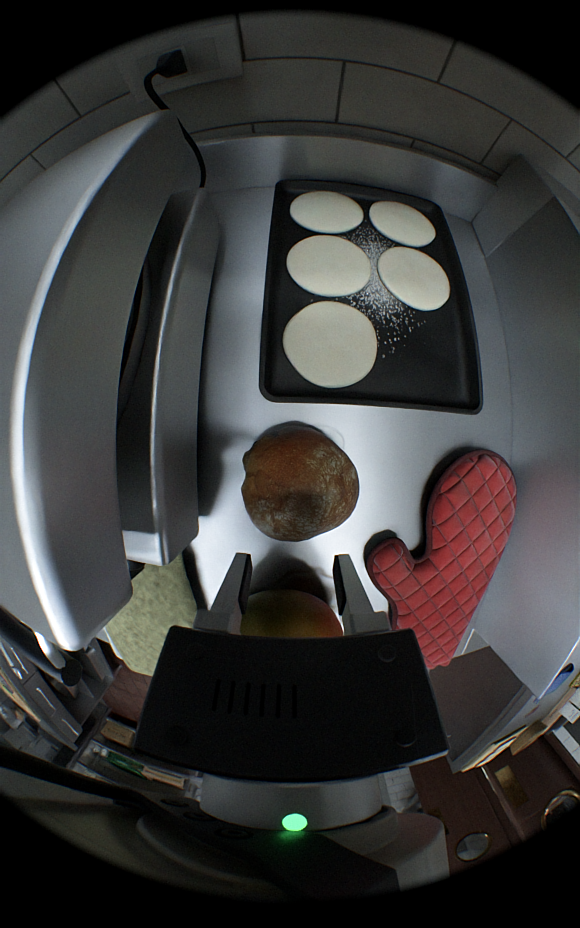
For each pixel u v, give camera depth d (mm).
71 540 70
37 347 50
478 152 93
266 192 215
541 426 187
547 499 176
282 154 155
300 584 244
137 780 645
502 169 100
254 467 193
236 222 219
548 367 167
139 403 144
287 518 179
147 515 148
